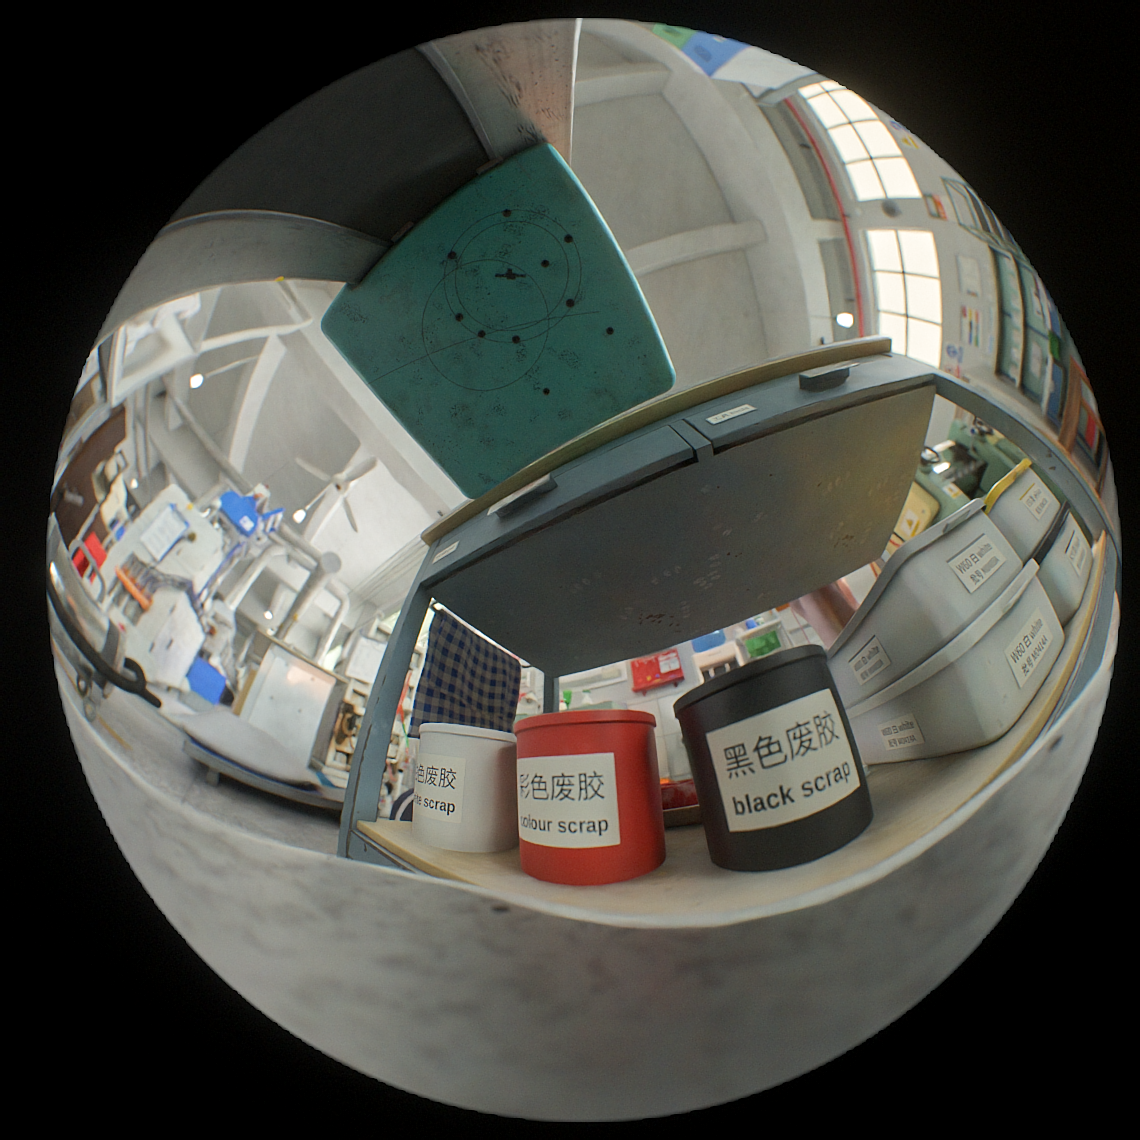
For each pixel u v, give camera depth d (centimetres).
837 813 8.4
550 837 15.4
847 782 9.4
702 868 12.2
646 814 17.2
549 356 20.3
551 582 46.3
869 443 26.4
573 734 20.8
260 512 138.9
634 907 8.6
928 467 57.0
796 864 7.7
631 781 18.6
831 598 59.1
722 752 15.6
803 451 29.0
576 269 14.6
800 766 11.4
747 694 16.2
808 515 37.5
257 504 126.9
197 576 59.8
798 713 13.5
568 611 52.9
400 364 18.4
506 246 12.5
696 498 35.2
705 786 15.9
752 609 58.2
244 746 35.9
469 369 20.2
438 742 26.1
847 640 23.5
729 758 14.9
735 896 7.2
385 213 6.2
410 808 48.9
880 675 17.5
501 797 24.6
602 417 25.2
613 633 60.4
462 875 12.3
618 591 49.2
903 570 13.1
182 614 50.6
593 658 69.6
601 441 43.3
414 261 11.7
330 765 92.1
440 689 47.6
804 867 7.0
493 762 26.6
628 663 217.3
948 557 10.0
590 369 21.4
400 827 21.5
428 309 15.3
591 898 10.2
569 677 233.2
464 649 58.0
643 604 52.8
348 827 16.9
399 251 10.5
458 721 53.1
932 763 7.6
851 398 22.6
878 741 17.0
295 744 74.1
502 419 24.4
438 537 55.8
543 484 37.3
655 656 208.0
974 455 43.6
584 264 14.3
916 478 64.4
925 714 10.1
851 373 24.3
